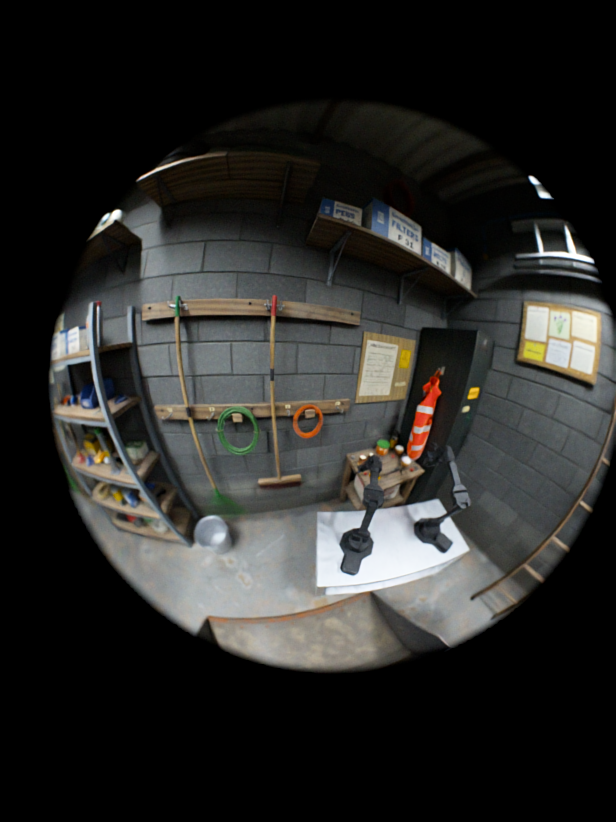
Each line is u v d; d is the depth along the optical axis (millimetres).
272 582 685
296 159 329
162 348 655
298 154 346
